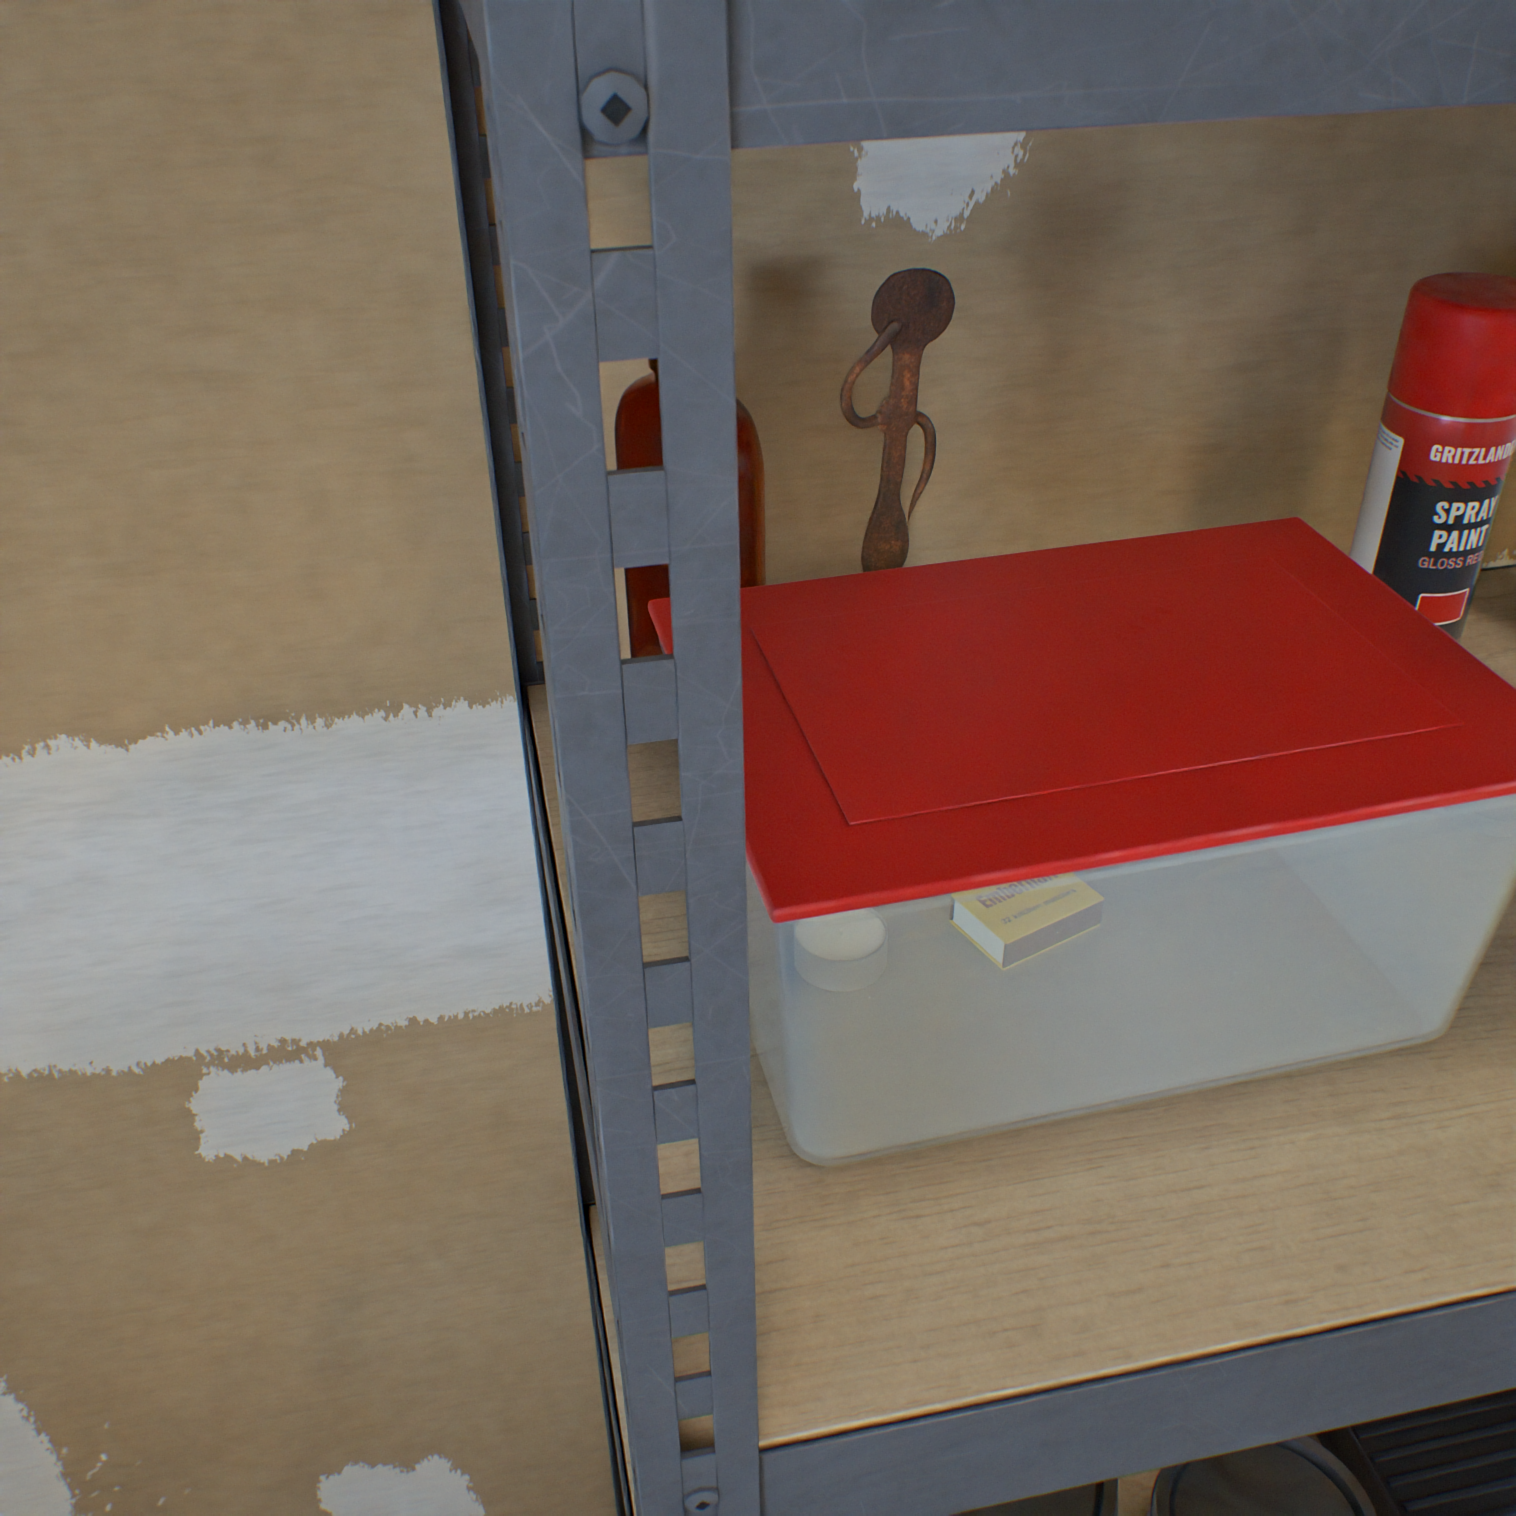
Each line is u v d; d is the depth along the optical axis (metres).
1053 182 0.729
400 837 0.861
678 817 0.306
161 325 0.679
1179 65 0.244
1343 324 0.804
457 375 0.720
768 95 0.233
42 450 0.699
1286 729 0.512
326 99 0.642
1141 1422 0.479
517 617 0.785
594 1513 1.289
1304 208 0.763
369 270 0.685
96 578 0.738
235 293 0.678
